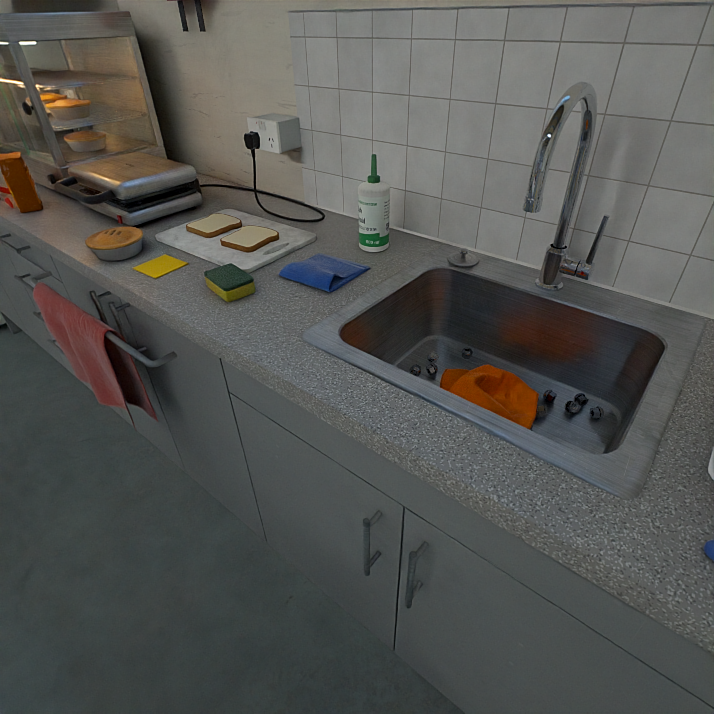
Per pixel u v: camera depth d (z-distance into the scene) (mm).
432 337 1071
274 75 1192
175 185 1223
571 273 857
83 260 1045
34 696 1139
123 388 1196
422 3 878
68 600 1328
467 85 888
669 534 479
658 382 671
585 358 877
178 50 1380
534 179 639
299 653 1209
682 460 557
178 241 1096
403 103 991
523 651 707
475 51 850
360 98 1052
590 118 710
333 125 1137
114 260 1037
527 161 885
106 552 1446
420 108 972
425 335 1064
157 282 952
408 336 1008
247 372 762
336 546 984
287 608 1302
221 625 1268
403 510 738
